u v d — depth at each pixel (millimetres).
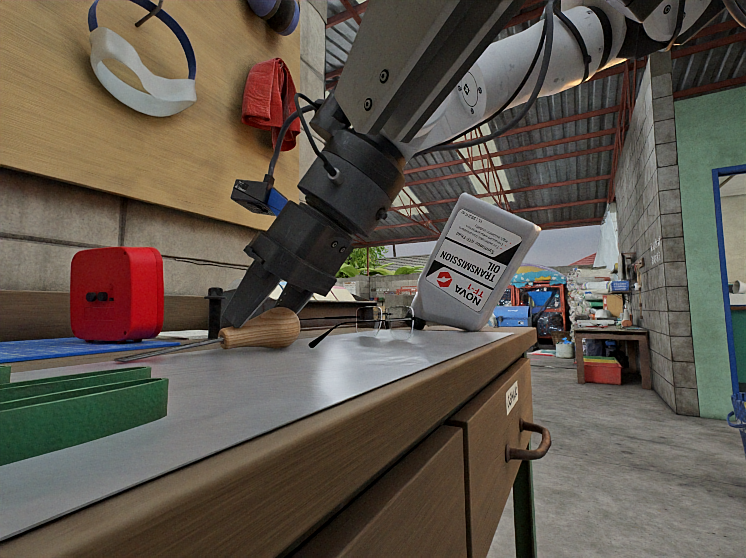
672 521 1608
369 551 170
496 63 361
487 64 360
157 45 687
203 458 105
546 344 9272
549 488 1884
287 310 379
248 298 339
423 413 216
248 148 865
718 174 3238
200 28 769
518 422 565
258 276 341
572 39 365
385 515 184
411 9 97
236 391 183
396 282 12554
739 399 1841
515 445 530
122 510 79
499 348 428
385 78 106
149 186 659
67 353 344
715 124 3228
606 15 373
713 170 3207
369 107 112
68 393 123
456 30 105
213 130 783
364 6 4315
